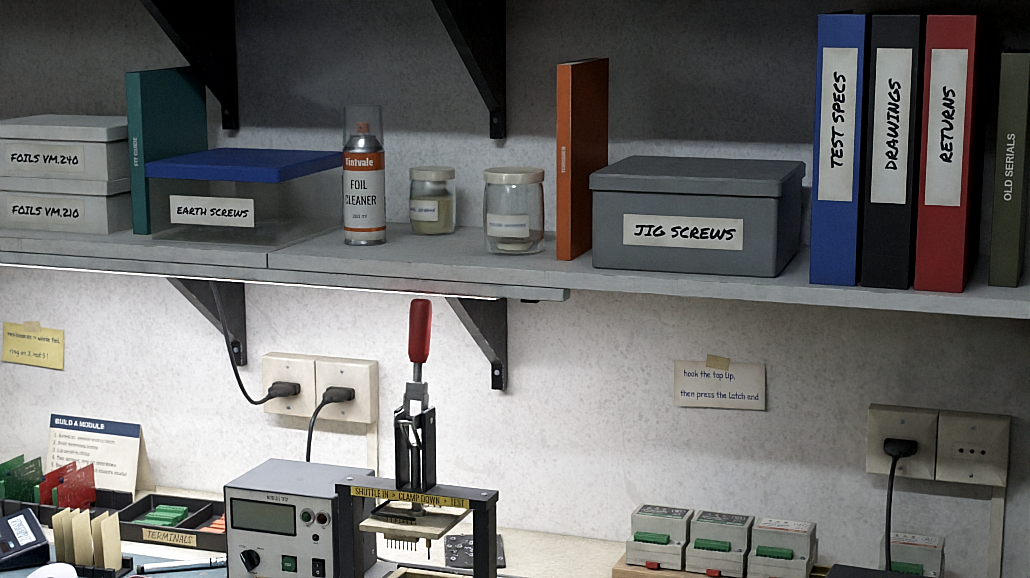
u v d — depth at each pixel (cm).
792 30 194.1
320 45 215.9
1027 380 192.3
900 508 200.5
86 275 235.8
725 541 197.2
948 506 198.4
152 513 220.2
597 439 212.8
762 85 196.5
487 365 216.3
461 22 191.6
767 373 203.2
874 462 197.5
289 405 224.6
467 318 201.1
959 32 162.6
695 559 197.3
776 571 193.9
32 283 239.4
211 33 213.6
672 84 200.4
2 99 235.1
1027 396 192.6
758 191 174.1
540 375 213.9
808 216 197.6
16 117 234.9
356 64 214.6
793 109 195.8
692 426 207.9
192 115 214.7
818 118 169.1
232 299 223.5
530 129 207.9
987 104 187.9
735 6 195.9
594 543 213.4
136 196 205.7
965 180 165.2
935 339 195.1
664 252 179.0
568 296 182.4
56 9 229.1
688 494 209.9
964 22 162.3
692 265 178.3
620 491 213.1
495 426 217.6
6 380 244.5
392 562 205.3
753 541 196.6
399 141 214.6
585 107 189.0
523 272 181.7
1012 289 169.5
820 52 167.8
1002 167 168.5
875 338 197.6
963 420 192.8
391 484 186.9
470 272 184.0
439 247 196.5
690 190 176.4
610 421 211.7
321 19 215.2
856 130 168.0
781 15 194.2
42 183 208.5
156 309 232.8
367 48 213.7
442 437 220.7
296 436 228.7
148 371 235.3
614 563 206.1
